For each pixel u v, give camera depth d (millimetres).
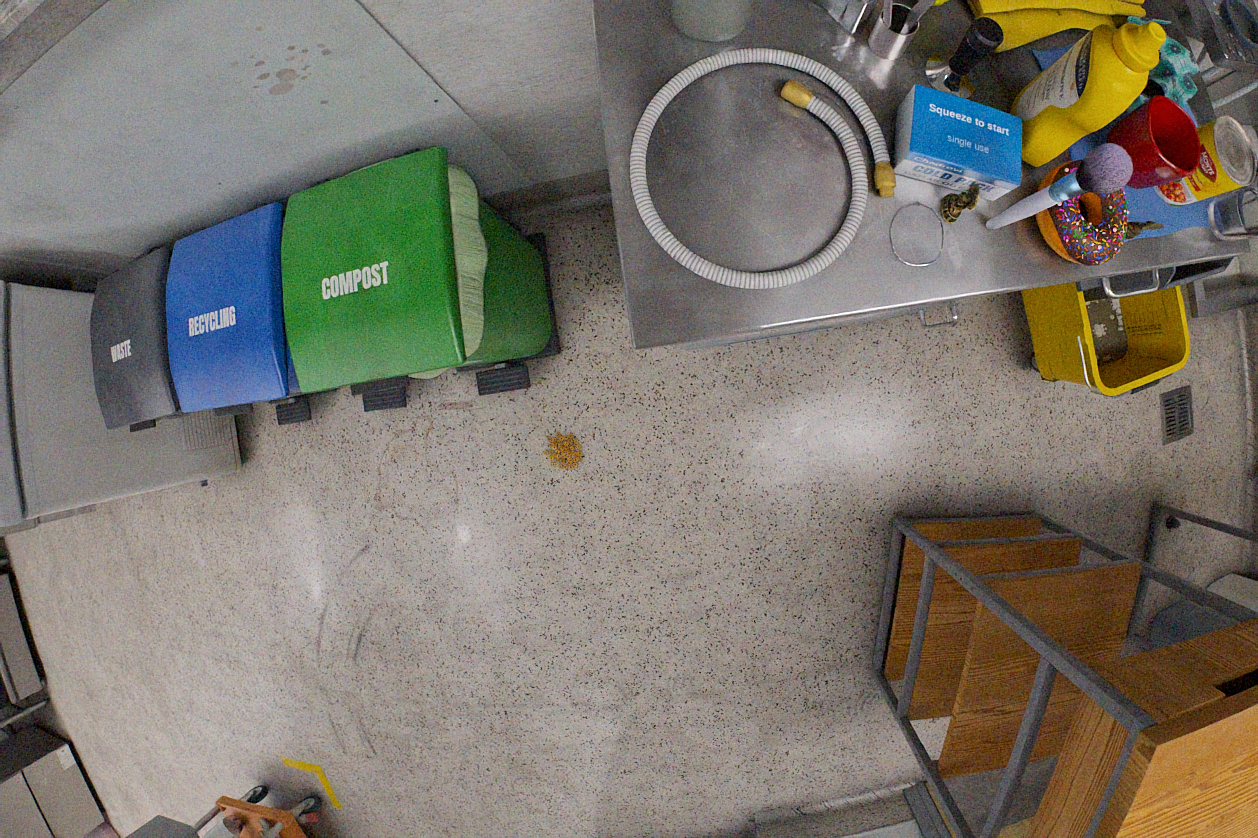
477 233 803
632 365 1335
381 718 1287
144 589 1290
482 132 875
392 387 732
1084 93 322
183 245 720
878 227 441
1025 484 1327
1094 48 301
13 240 522
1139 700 424
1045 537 1092
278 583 1302
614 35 447
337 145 763
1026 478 1328
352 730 1284
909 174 436
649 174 442
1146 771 339
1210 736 339
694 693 1302
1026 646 843
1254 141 1120
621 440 1328
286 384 727
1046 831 477
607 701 1299
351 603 1304
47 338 639
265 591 1300
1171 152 396
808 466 1327
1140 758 355
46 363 632
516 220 1347
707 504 1323
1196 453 1331
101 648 1270
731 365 1336
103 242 713
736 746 1295
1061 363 1123
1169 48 425
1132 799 339
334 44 516
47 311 642
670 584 1314
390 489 1319
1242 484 1327
